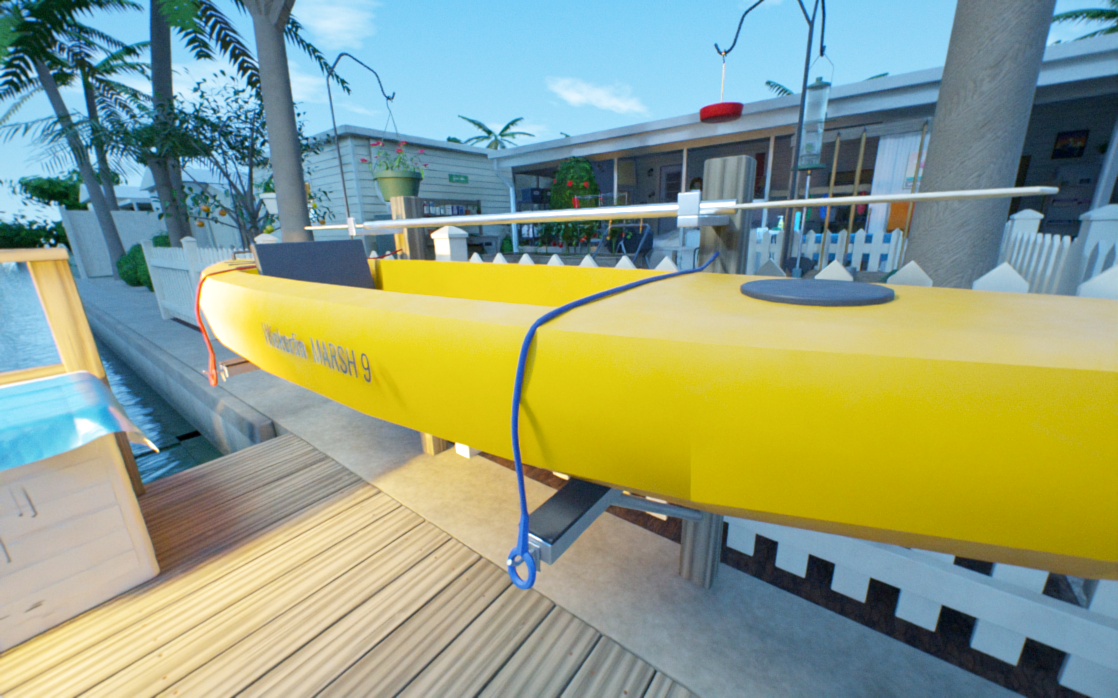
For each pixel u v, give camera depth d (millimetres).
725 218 885
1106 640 774
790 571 1151
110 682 968
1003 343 331
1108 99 7230
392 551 1339
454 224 1289
